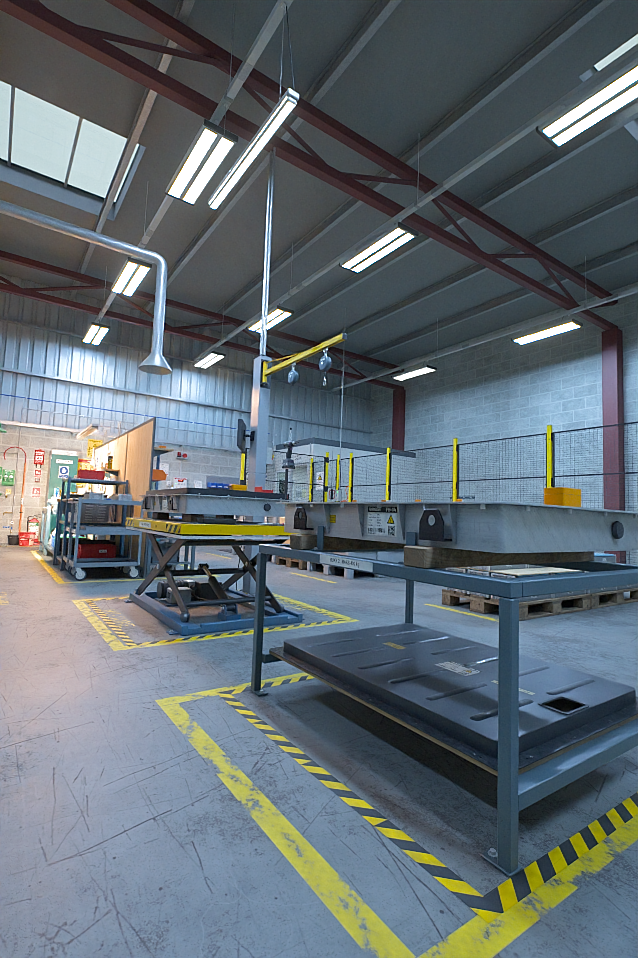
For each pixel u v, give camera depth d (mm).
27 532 9181
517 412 11185
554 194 6894
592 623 3899
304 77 5201
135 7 4258
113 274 9753
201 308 11228
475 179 6652
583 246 8150
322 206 7358
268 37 3813
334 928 921
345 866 1085
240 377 12917
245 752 1584
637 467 9008
